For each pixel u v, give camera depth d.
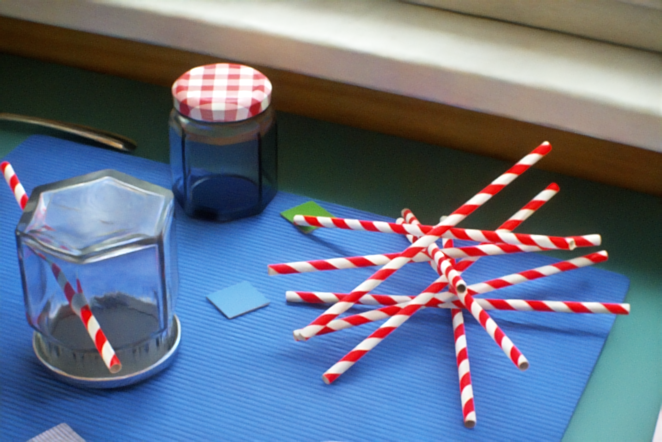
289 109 1.031
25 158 0.939
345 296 0.793
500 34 0.868
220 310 0.791
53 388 0.733
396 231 0.812
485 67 0.827
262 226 0.869
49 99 1.021
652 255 0.852
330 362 0.755
